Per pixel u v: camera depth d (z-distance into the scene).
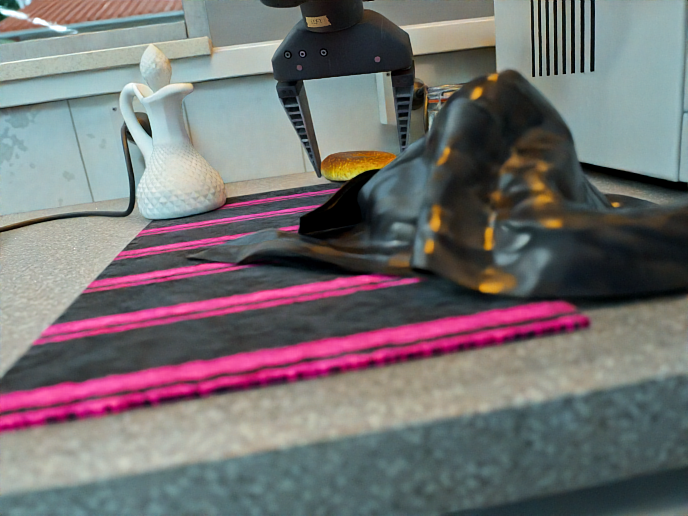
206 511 0.165
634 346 0.192
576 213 0.228
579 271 0.224
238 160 0.740
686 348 0.186
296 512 0.170
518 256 0.236
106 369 0.217
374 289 0.268
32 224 0.614
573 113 0.494
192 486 0.162
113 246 0.451
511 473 0.176
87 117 0.700
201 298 0.286
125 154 0.569
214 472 0.162
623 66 0.411
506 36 0.609
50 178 0.716
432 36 0.709
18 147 0.700
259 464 0.163
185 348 0.227
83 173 0.720
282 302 0.266
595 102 0.456
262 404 0.185
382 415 0.170
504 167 0.263
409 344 0.206
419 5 0.717
